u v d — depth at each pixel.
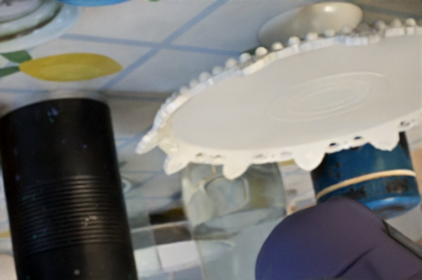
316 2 0.670
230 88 0.634
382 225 0.117
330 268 0.110
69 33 0.640
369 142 0.863
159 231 1.270
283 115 0.717
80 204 0.716
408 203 0.869
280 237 0.117
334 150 0.819
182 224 1.300
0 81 0.697
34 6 0.567
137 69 0.731
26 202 0.721
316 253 0.112
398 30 0.570
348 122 0.770
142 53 0.701
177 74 0.758
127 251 0.733
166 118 0.657
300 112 0.718
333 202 0.119
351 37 0.555
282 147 0.805
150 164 1.001
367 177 0.854
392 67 0.655
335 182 0.867
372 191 0.850
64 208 0.713
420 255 0.111
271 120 0.723
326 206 0.118
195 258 1.395
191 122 0.690
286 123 0.739
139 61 0.716
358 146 0.862
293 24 0.676
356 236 0.113
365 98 0.715
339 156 0.867
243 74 0.565
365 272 0.108
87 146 0.736
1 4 0.555
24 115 0.736
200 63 0.744
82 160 0.729
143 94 0.788
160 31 0.668
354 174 0.857
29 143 0.729
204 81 0.598
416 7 0.713
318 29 0.676
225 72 0.588
